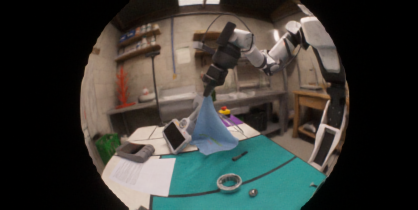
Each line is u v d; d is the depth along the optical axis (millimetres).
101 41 689
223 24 1912
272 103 2288
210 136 531
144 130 788
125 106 1321
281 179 233
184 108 1491
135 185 233
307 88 1297
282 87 2393
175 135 496
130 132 1829
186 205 196
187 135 471
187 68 1918
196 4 1711
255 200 190
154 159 412
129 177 264
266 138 491
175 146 460
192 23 1790
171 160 410
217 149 468
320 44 222
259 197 197
